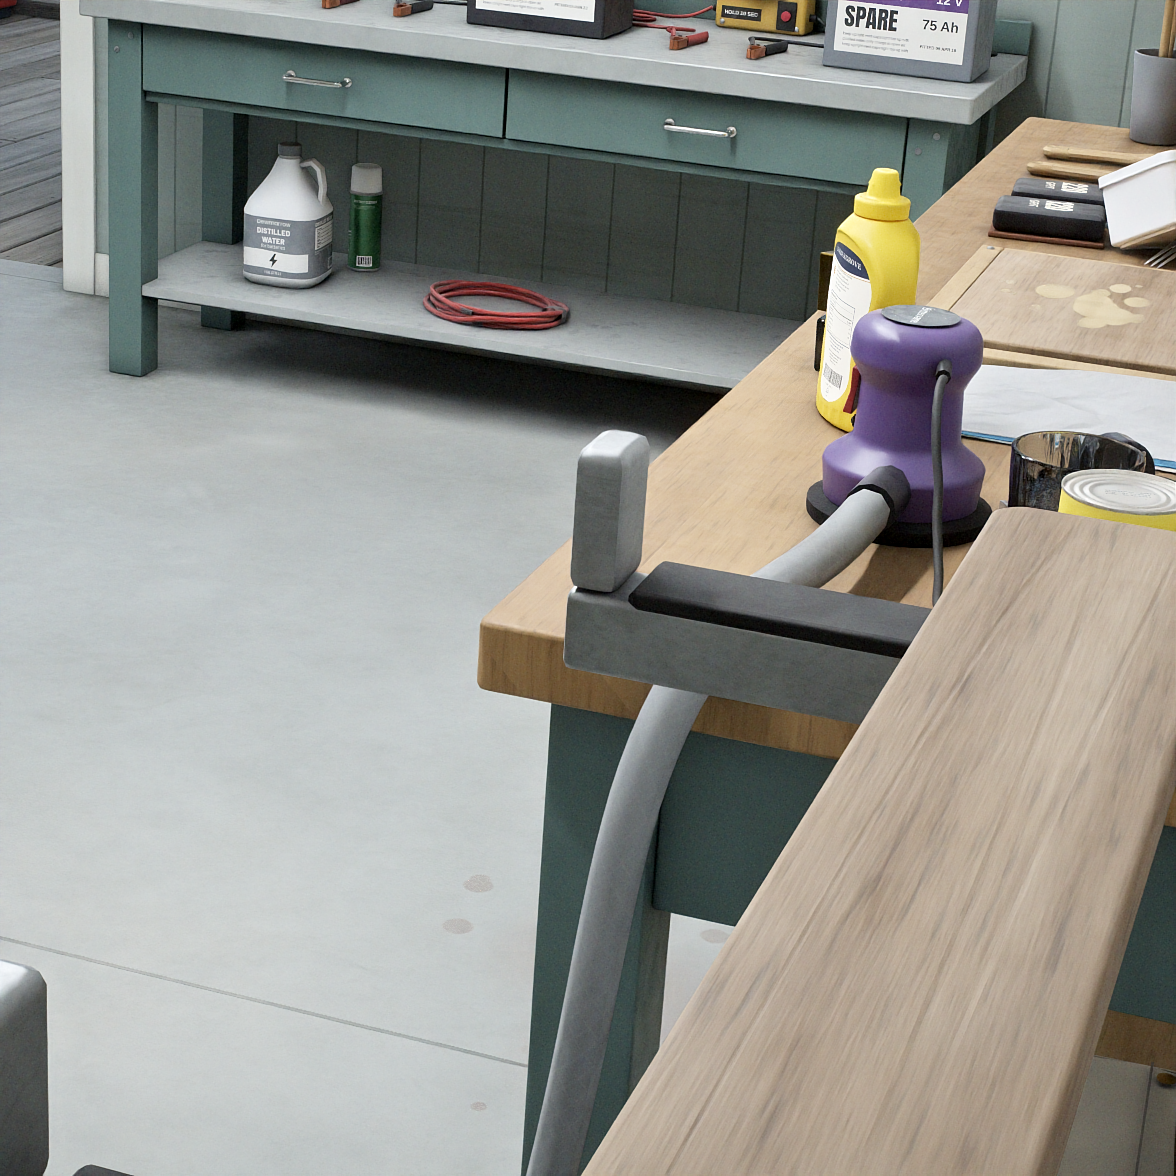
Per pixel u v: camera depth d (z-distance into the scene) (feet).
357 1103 8.371
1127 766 1.974
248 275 15.789
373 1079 8.512
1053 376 6.692
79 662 11.619
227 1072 8.496
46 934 9.280
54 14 28.320
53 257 18.474
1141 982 4.866
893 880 1.769
